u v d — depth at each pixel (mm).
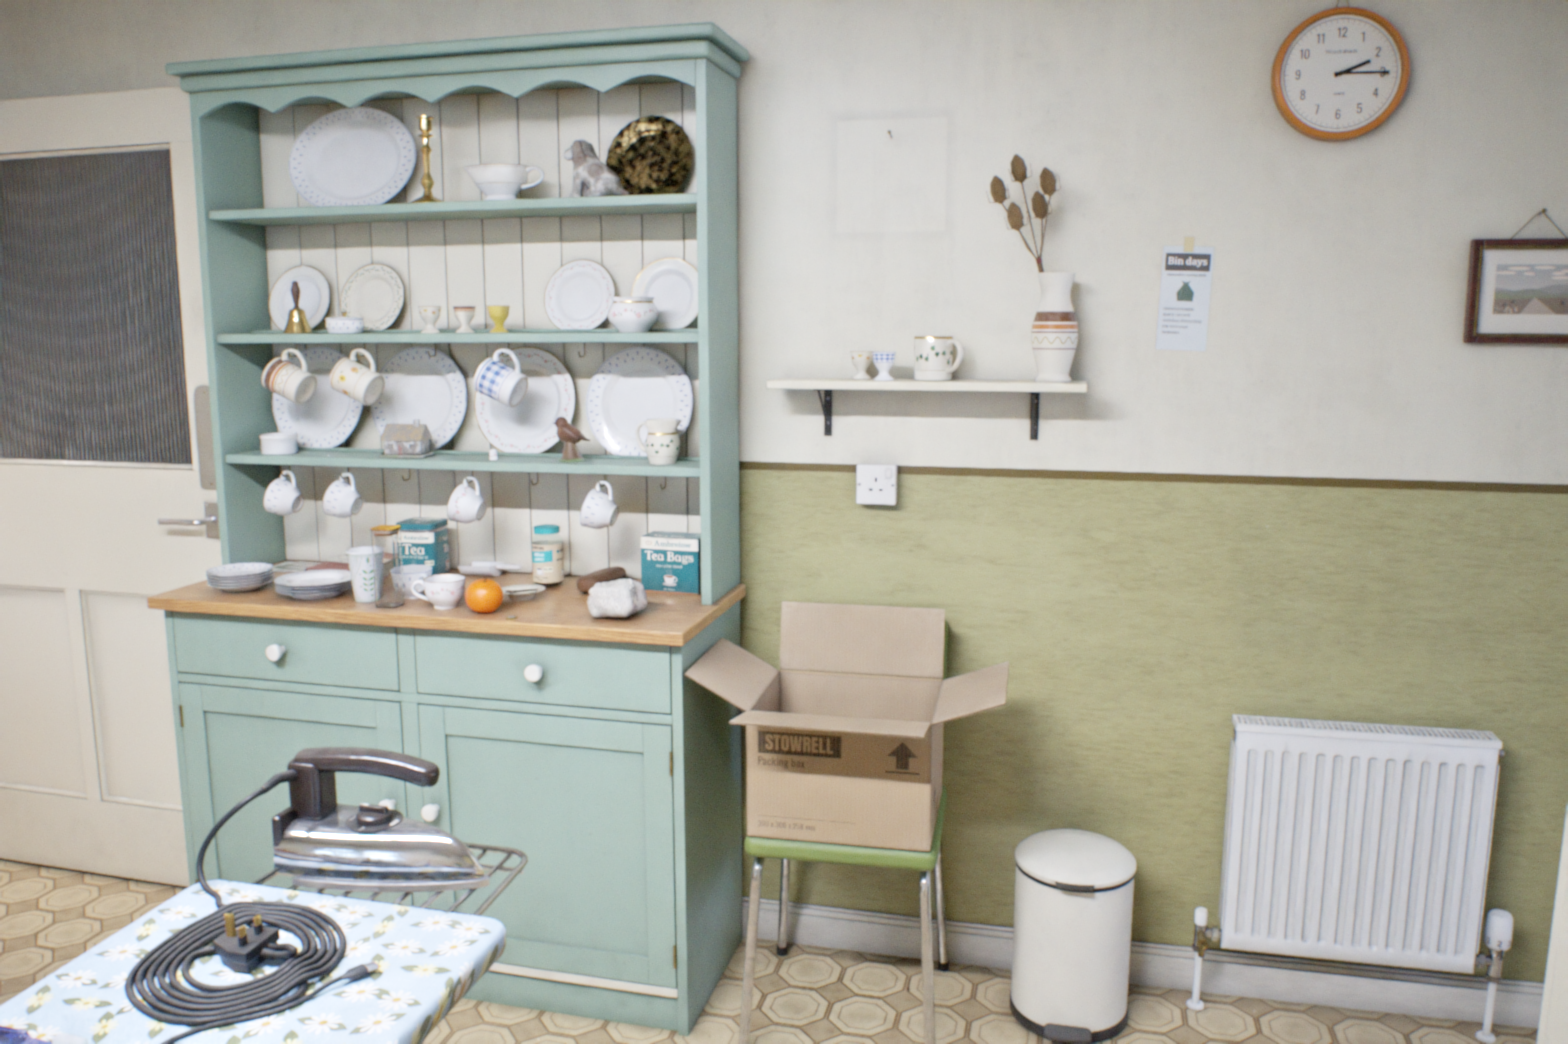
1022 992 2484
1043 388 2371
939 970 2710
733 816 2737
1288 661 2472
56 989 1042
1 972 2670
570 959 2496
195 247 2777
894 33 2470
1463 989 2471
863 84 2501
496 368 2568
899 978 2677
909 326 2556
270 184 2842
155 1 2879
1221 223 2373
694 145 2576
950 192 2492
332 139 2772
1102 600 2546
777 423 2660
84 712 3076
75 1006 1016
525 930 2521
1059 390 2364
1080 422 2500
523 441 2727
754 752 2303
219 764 2651
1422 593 2387
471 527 2851
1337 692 2457
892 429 2600
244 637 2571
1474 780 2337
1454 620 2380
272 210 2632
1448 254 2281
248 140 2792
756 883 2343
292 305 2852
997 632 2612
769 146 2569
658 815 2392
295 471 2947
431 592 2451
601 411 2684
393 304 2775
